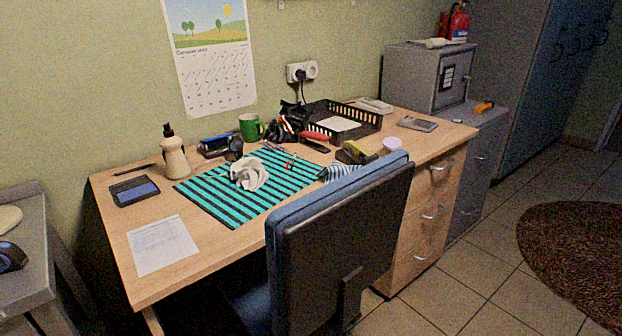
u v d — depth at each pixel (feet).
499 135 5.313
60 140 3.112
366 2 4.882
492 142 5.231
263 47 4.095
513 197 6.993
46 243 2.474
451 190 4.518
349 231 2.278
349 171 3.002
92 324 3.811
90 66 3.040
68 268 3.403
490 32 6.184
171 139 3.027
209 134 4.082
